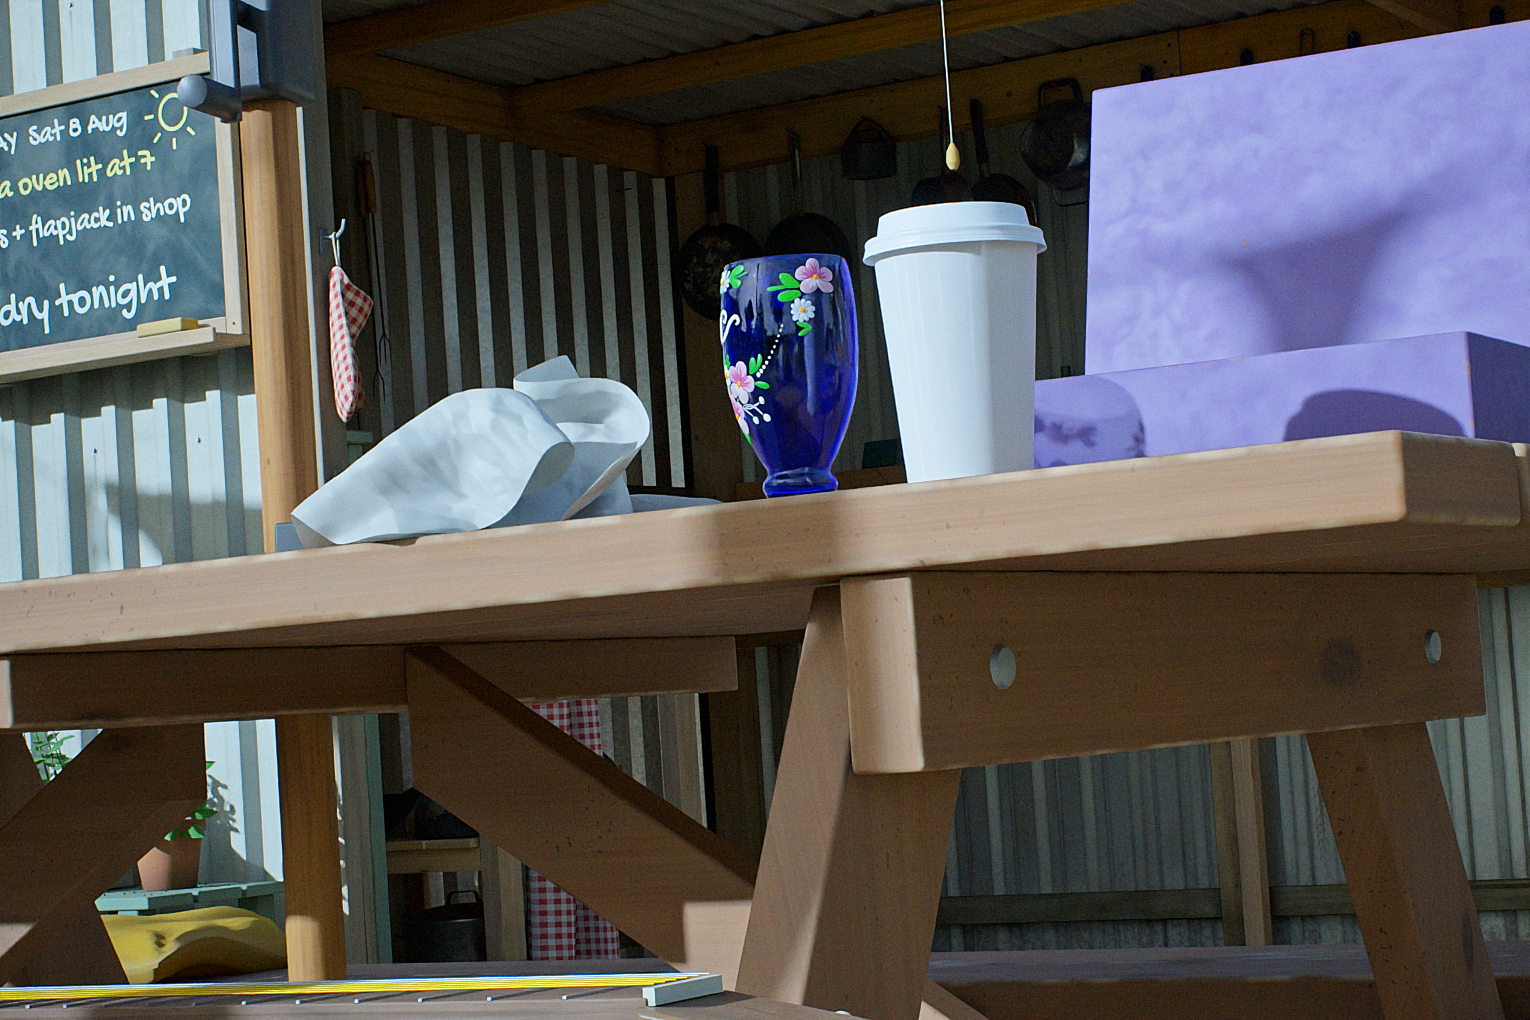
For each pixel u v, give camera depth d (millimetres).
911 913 1480
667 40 7242
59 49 5891
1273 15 7221
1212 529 1341
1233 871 7236
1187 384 1822
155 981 2813
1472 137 2009
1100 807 7549
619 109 7888
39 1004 1352
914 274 1622
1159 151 2113
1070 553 1380
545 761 1945
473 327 7447
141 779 2119
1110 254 2110
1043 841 7614
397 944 6839
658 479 7986
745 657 7994
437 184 7377
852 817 1444
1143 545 1361
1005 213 1628
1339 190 2043
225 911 2988
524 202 7617
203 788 2133
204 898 5291
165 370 5711
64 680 1758
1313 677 1799
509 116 7588
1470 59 2024
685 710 6663
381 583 1575
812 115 7863
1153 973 2301
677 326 8119
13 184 5848
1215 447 1813
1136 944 7466
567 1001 1212
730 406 8039
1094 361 2095
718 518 1471
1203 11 7204
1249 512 1332
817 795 1444
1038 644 1526
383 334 6907
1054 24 7257
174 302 5635
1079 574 1570
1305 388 1789
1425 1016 2020
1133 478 1360
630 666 2211
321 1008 1270
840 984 1423
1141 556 1455
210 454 5649
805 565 1446
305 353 2079
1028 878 7619
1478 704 2013
